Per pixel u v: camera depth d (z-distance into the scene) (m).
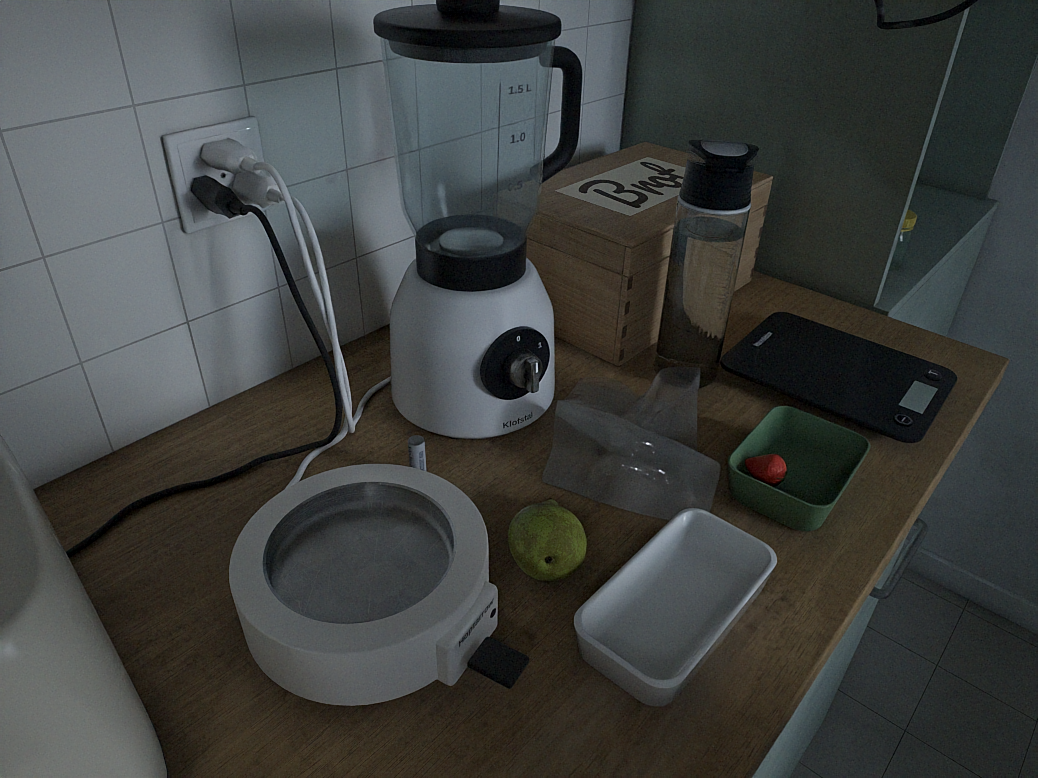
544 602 0.564
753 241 0.983
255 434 0.724
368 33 0.726
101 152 0.585
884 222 0.925
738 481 0.640
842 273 0.989
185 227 0.657
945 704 1.484
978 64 1.262
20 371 0.603
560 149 0.691
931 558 1.734
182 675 0.503
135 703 0.404
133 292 0.650
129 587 0.564
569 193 0.871
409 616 0.465
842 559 0.606
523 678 0.509
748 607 0.556
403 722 0.480
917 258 1.113
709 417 0.765
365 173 0.791
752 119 0.985
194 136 0.629
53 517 0.623
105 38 0.555
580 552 0.557
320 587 0.507
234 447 0.706
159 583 0.568
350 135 0.758
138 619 0.540
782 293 1.003
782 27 0.911
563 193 0.870
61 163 0.566
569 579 0.583
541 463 0.699
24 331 0.593
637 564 0.559
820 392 0.776
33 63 0.526
